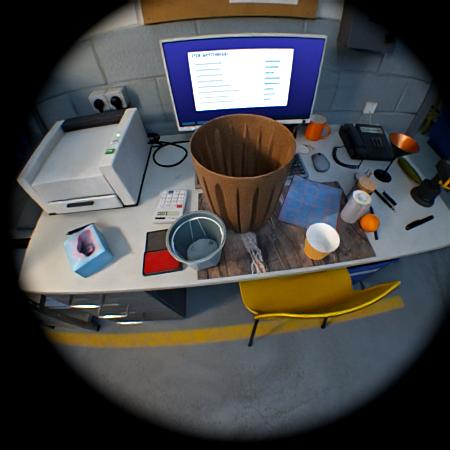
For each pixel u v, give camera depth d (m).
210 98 0.716
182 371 0.987
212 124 0.521
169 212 0.673
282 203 0.712
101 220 0.677
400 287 1.232
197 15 0.617
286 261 0.586
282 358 1.026
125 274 0.565
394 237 0.631
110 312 0.878
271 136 0.541
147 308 0.854
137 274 0.565
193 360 1.021
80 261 0.525
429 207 0.704
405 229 0.648
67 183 0.579
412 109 1.006
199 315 1.163
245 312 1.173
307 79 0.698
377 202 0.719
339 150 0.899
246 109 0.762
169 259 0.579
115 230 0.653
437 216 0.679
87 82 0.741
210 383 0.956
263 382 0.959
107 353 1.018
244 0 0.594
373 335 1.072
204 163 0.543
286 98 0.745
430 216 0.657
